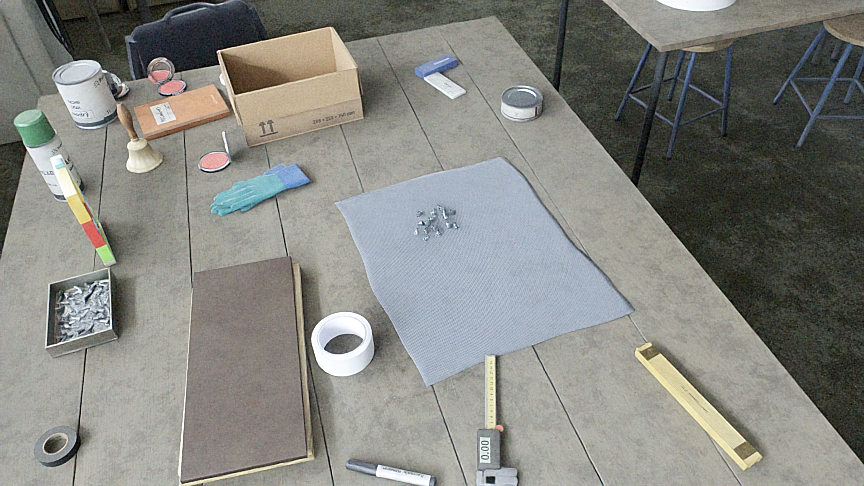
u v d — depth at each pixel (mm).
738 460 954
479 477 951
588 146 1512
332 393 1071
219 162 1512
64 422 1052
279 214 1405
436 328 1155
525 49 3672
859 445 1944
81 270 1292
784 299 2343
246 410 1017
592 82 3404
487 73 1755
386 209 1382
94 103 1602
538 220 1340
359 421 1033
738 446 961
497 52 1832
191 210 1407
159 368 1120
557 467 967
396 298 1207
